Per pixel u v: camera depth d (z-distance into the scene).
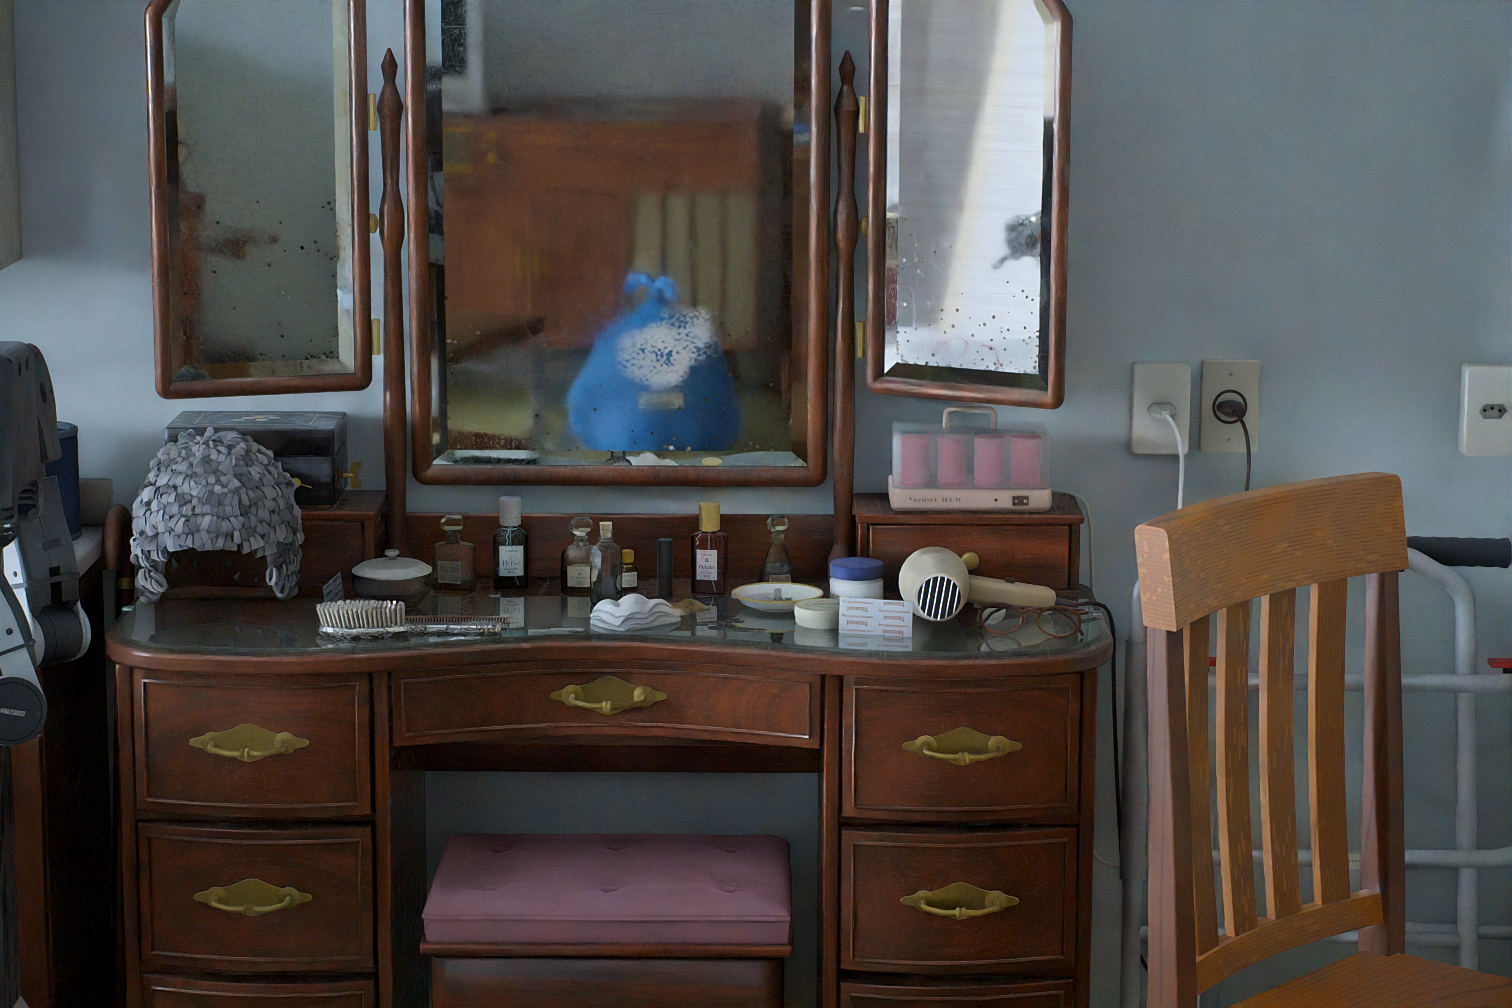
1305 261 4.277
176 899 3.989
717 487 4.333
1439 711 4.388
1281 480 4.331
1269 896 3.692
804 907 4.439
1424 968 3.753
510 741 4.035
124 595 4.322
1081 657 3.934
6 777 3.019
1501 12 4.218
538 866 4.104
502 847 4.211
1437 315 4.290
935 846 3.954
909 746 3.935
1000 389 4.150
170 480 3.955
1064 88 4.038
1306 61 4.229
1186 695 3.527
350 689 3.935
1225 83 4.235
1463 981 3.712
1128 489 4.333
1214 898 3.596
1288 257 4.276
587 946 3.976
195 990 4.002
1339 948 4.449
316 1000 3.998
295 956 3.985
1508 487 4.332
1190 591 3.477
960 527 4.182
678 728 4.005
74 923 4.173
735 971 3.990
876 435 4.320
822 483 4.285
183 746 3.950
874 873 3.972
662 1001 3.997
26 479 2.957
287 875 3.966
